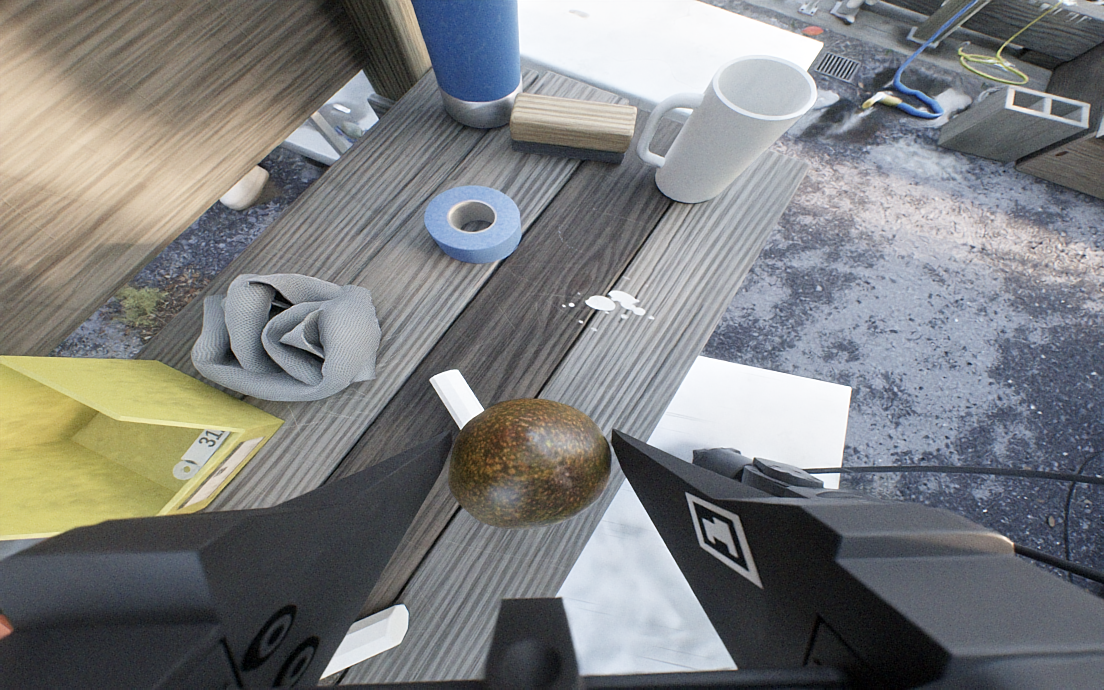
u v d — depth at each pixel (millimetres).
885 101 1341
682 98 199
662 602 276
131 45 179
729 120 190
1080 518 1013
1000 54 1444
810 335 1117
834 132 1313
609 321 251
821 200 1241
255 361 207
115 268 231
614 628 270
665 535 77
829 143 1303
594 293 256
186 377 226
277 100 253
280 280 203
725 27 691
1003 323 1153
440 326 246
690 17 694
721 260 267
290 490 217
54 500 172
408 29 263
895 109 1352
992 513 1007
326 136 836
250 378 204
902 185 1270
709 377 321
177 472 212
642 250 267
